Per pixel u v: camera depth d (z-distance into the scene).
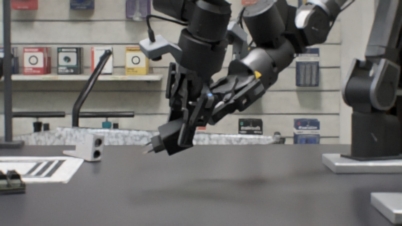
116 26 4.179
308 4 1.694
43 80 4.202
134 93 4.199
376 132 1.774
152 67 4.186
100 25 4.180
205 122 1.466
